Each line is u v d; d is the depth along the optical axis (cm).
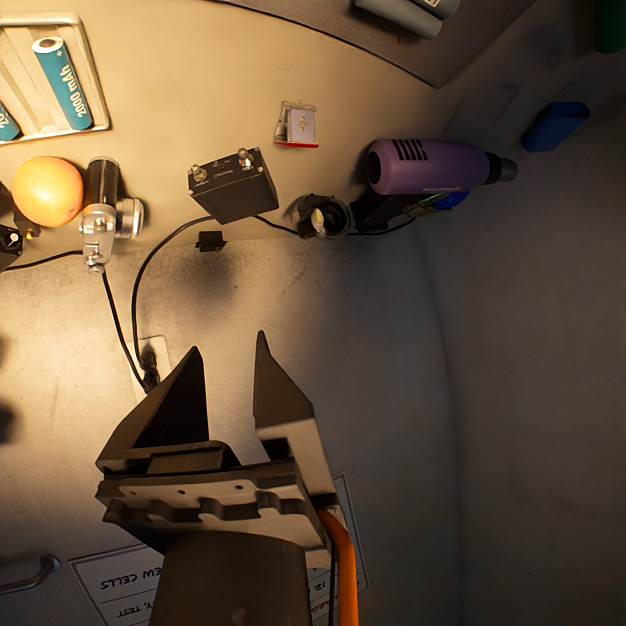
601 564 29.5
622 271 29.3
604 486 32.2
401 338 64.8
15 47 6.2
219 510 6.5
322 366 53.6
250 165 24.0
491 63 14.9
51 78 8.2
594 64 12.6
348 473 52.7
